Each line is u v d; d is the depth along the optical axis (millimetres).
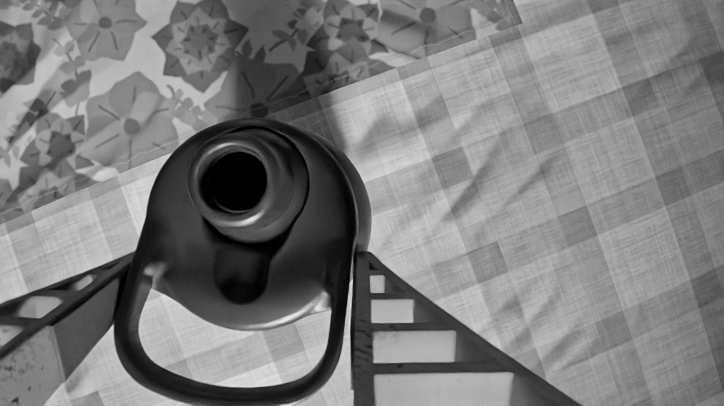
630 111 376
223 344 366
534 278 373
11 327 95
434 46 372
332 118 370
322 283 134
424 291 370
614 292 374
